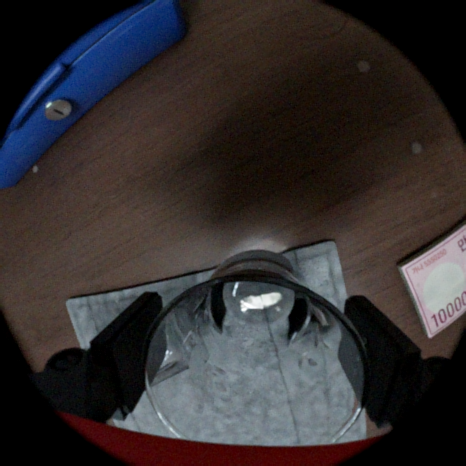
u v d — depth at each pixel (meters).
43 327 0.211
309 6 0.144
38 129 0.155
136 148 0.176
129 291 0.185
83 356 0.056
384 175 0.151
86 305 0.194
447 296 0.144
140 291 0.183
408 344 0.054
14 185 0.197
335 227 0.160
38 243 0.201
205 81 0.162
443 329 0.153
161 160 0.174
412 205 0.150
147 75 0.168
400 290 0.156
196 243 0.176
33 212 0.198
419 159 0.145
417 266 0.146
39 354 0.218
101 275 0.192
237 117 0.162
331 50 0.146
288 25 0.149
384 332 0.063
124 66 0.154
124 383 0.064
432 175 0.145
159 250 0.181
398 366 0.053
